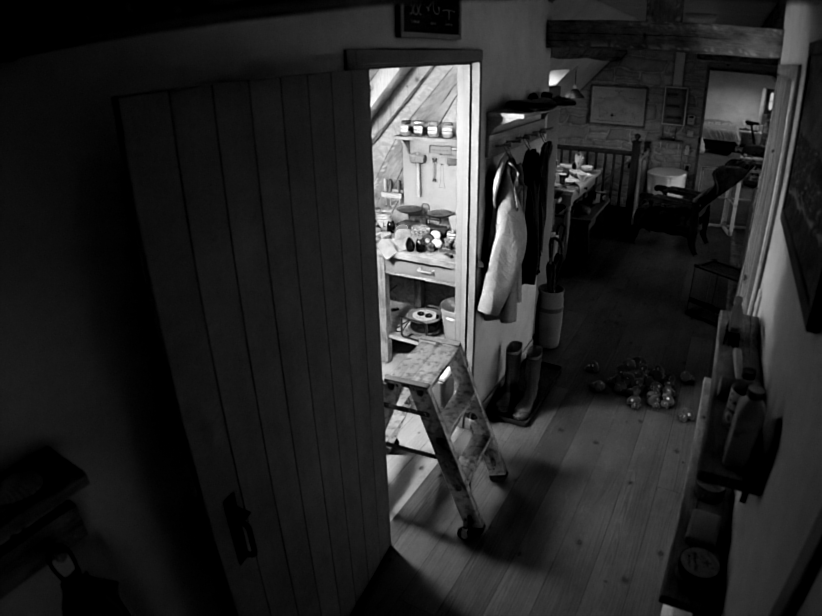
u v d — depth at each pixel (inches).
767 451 46.97
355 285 71.14
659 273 217.27
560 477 114.28
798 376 41.12
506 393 136.94
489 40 98.60
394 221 166.16
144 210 37.89
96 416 45.13
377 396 83.13
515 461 119.36
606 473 114.78
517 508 106.71
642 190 297.11
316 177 58.71
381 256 145.03
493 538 100.00
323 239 62.02
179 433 53.82
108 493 47.34
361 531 84.55
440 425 93.27
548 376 149.79
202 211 43.48
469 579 91.82
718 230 270.08
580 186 225.90
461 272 115.05
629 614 83.81
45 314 39.61
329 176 61.19
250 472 54.68
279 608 63.37
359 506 82.44
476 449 105.81
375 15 67.94
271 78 48.88
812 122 49.98
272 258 53.47
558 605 86.31
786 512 34.26
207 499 48.71
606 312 185.66
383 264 145.68
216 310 46.84
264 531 58.41
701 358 156.59
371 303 76.50
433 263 136.54
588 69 264.68
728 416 51.55
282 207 53.76
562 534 100.20
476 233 110.10
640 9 193.23
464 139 103.36
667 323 177.39
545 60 127.59
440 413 93.48
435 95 144.51
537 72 124.17
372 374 80.23
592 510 105.36
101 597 43.42
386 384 94.43
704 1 151.34
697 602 48.23
